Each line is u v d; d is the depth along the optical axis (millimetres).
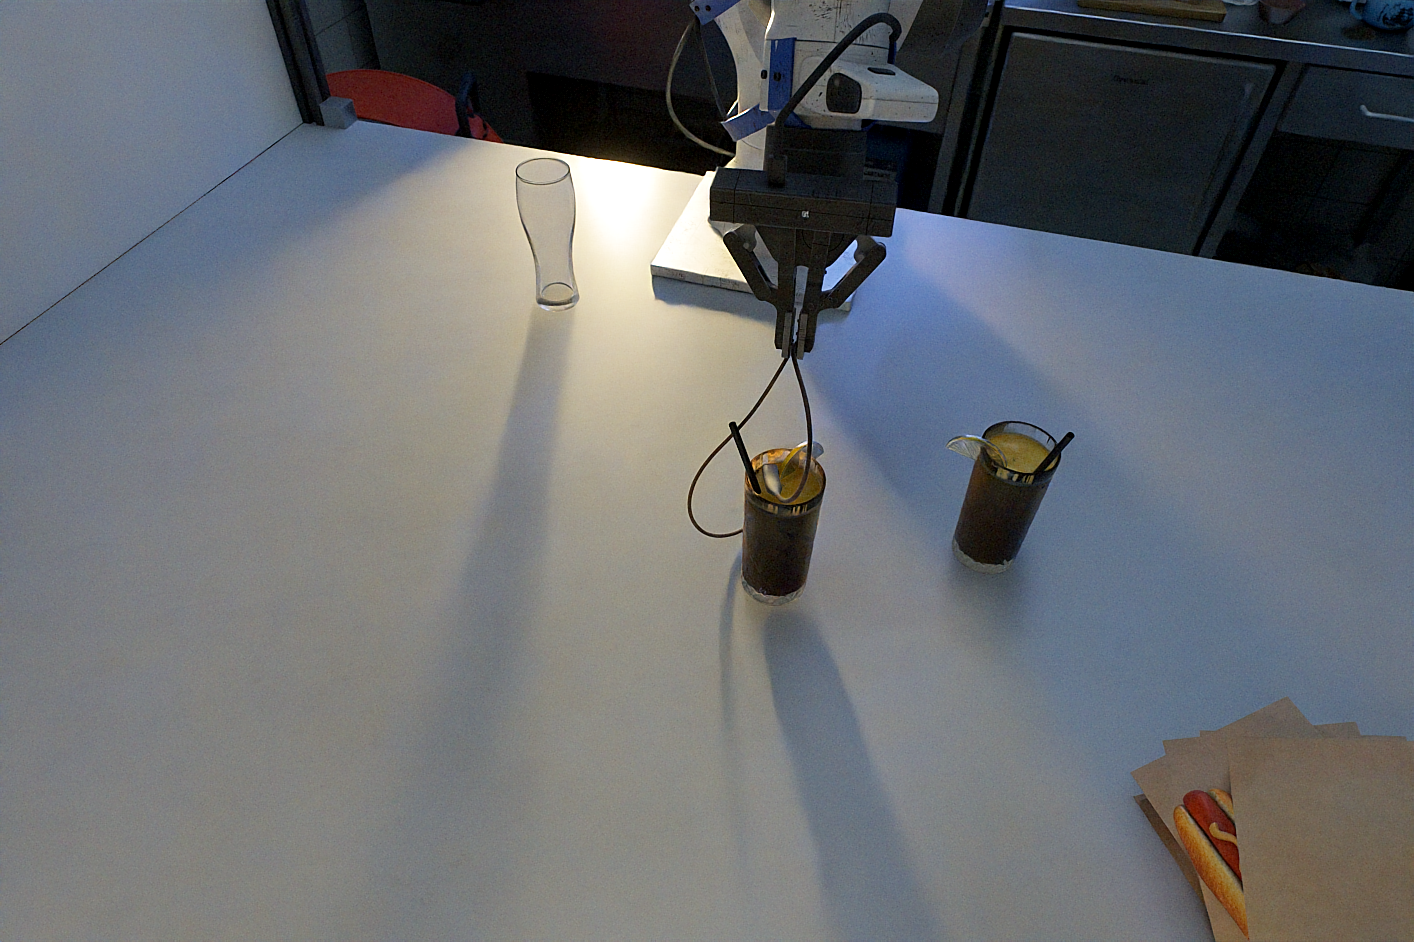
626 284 1192
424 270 1205
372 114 1894
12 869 660
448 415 1008
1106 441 1000
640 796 708
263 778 712
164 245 1234
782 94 630
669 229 1288
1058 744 746
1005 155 2200
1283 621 836
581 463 960
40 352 1070
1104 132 2098
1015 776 726
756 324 1137
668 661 793
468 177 1380
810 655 801
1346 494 951
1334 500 945
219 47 1297
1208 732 704
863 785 718
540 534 891
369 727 744
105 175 1166
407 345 1093
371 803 700
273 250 1231
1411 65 1831
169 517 897
